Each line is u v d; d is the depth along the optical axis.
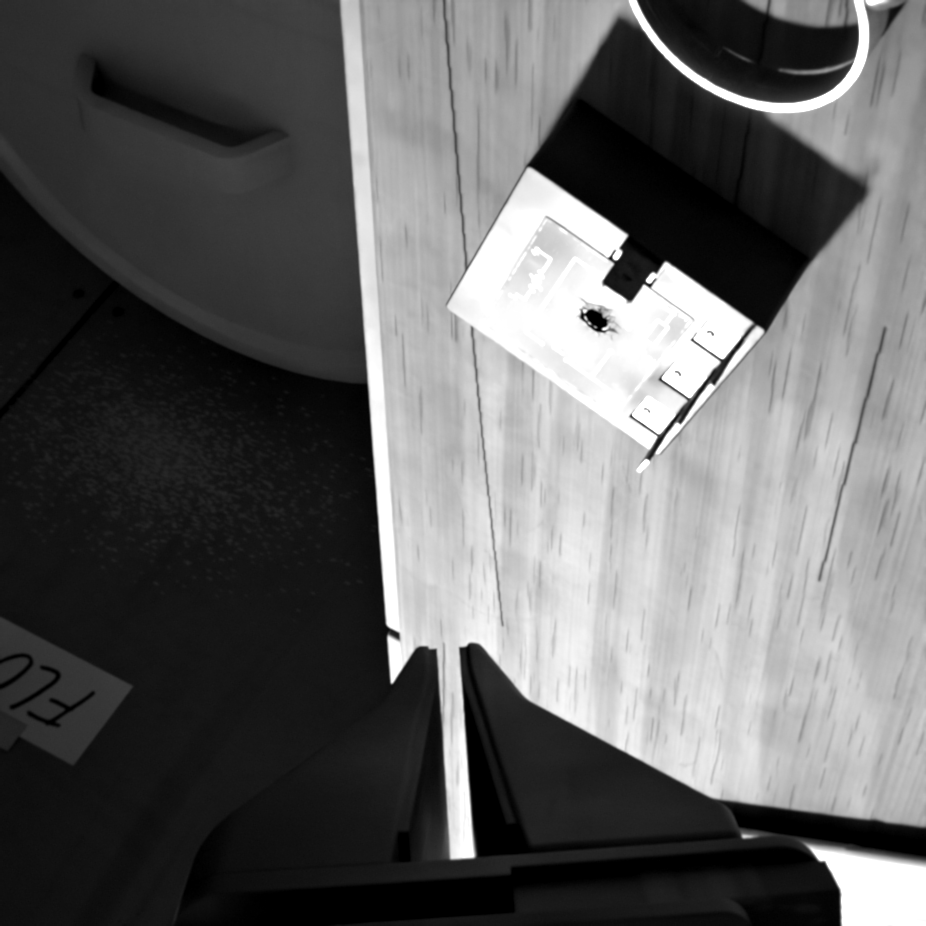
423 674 0.254
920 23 0.316
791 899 0.181
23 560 1.143
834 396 0.391
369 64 0.391
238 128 1.020
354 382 1.148
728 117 0.353
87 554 1.145
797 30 0.330
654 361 0.380
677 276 0.359
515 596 0.507
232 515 1.160
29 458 1.186
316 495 1.167
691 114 0.357
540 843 0.194
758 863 0.188
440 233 0.418
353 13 0.421
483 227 0.409
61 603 1.126
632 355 0.382
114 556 1.144
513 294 0.387
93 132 1.035
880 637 0.441
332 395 1.210
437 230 0.417
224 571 1.137
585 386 0.396
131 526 1.156
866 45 0.312
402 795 0.210
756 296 0.360
